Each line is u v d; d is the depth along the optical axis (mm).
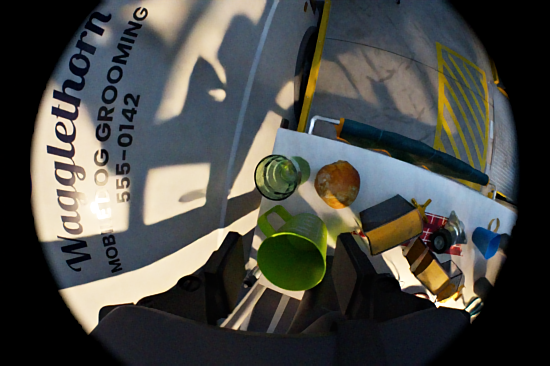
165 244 443
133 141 296
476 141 728
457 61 683
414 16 748
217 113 523
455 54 673
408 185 343
